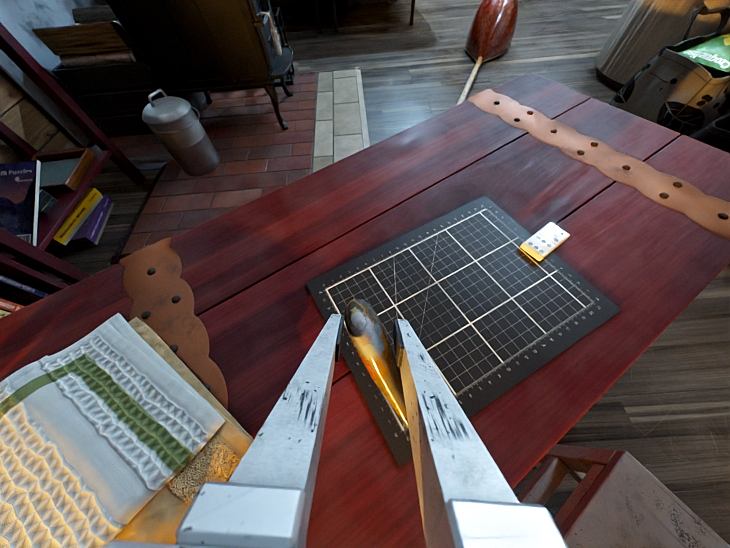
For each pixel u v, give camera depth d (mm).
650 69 997
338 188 340
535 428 194
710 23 1059
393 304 249
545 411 199
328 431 200
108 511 151
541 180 328
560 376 211
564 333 227
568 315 235
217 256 293
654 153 344
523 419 198
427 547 79
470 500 67
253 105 1474
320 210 322
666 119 975
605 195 309
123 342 227
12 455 169
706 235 273
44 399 188
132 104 1253
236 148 1272
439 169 349
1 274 723
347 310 169
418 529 169
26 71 810
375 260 276
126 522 152
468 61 1637
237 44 1035
